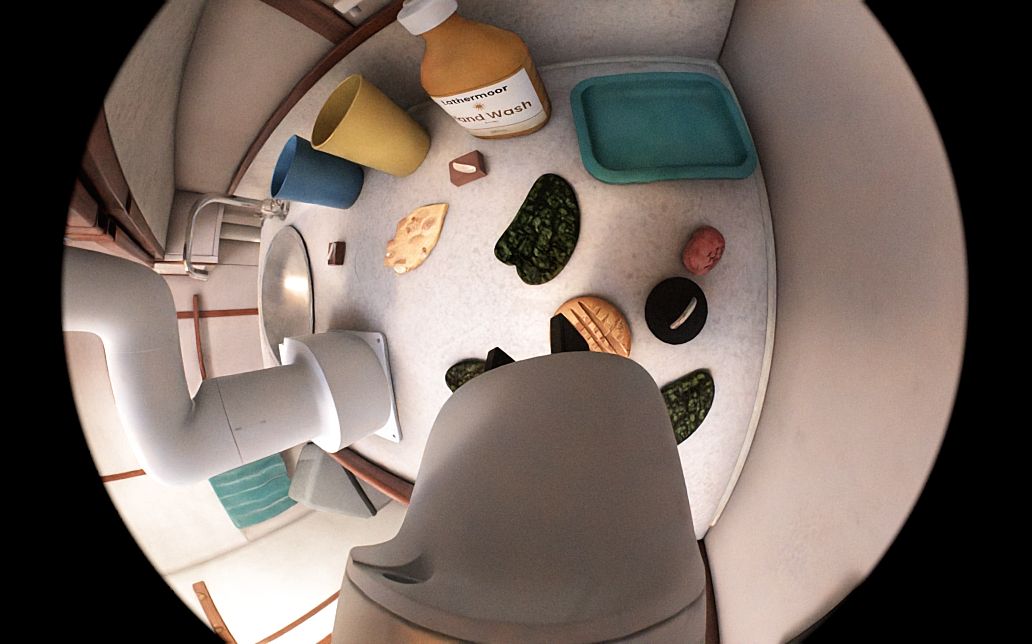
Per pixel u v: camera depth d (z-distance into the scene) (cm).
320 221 30.4
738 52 8.9
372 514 66.5
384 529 87.2
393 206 24.4
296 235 33.4
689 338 14.3
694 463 14.4
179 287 40.6
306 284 50.5
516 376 5.4
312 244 31.1
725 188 13.9
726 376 14.0
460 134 21.6
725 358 14.1
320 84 15.7
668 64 14.5
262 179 30.3
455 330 21.6
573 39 14.6
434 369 22.5
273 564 32.4
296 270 47.9
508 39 10.5
